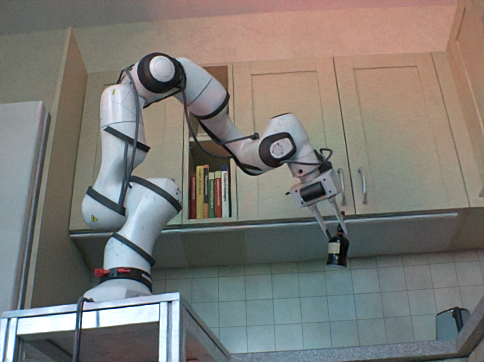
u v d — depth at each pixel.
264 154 1.825
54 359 1.454
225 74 2.706
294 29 3.210
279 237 2.390
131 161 1.554
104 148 1.635
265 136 1.848
